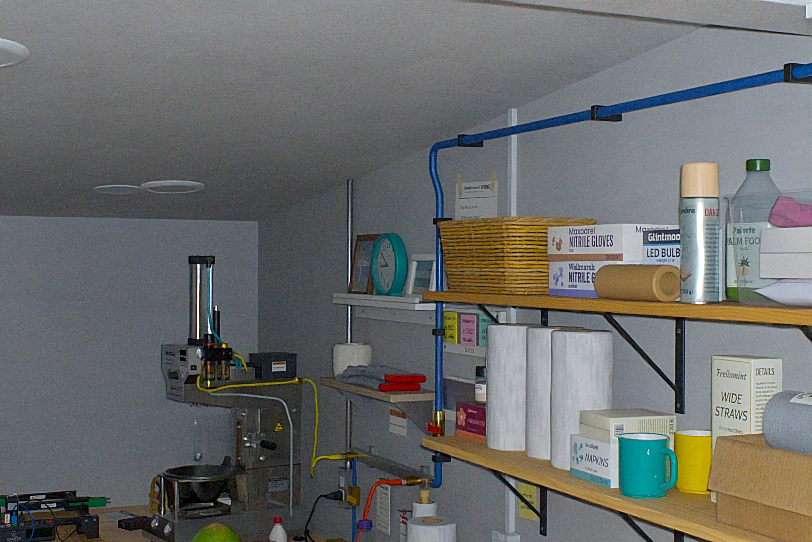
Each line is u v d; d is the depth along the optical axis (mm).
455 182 2958
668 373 2168
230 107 2569
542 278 2297
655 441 1901
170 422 4319
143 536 3682
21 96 2406
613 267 1968
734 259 1849
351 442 3586
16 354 4094
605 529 2351
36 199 3744
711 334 2058
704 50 2079
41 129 2723
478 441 2512
